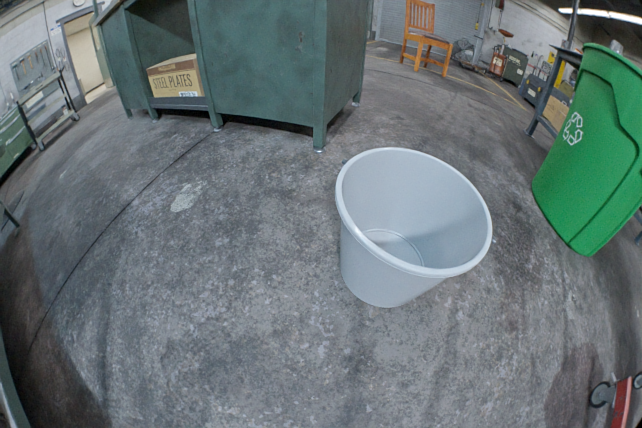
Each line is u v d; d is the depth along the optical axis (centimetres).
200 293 45.4
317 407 30.3
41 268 40.7
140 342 35.1
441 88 167.2
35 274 38.1
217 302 44.3
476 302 42.4
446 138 95.6
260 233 57.3
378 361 36.2
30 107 130.2
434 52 474.4
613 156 21.8
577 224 43.2
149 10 67.9
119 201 65.6
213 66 70.8
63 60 157.1
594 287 34.3
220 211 62.4
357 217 51.2
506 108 165.7
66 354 25.6
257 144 86.6
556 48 59.9
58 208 63.2
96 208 63.1
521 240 53.8
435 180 41.7
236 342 38.6
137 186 71.1
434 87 165.6
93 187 72.4
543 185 61.3
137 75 87.5
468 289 45.1
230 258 52.1
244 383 33.0
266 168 75.7
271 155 81.0
